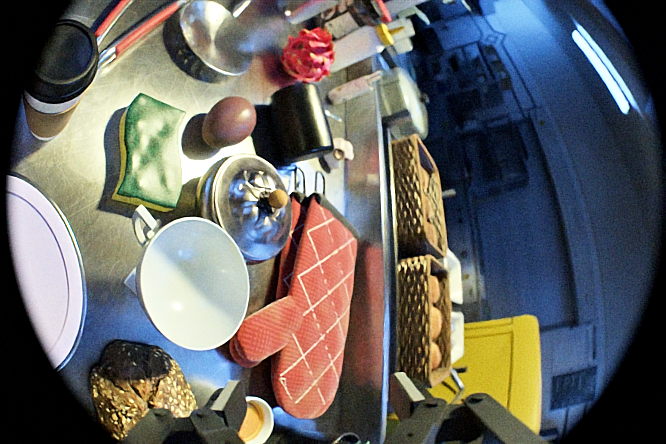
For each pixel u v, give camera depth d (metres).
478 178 3.478
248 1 0.405
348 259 0.463
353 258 0.486
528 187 2.949
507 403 0.763
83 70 0.118
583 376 1.801
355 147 0.638
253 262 0.299
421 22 4.431
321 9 0.533
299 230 0.420
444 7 4.597
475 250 2.524
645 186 1.839
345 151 0.541
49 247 0.107
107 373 0.151
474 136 3.719
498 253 2.992
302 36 0.468
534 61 3.543
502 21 4.154
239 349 0.259
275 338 0.299
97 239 0.194
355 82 0.597
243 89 0.405
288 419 0.320
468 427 0.082
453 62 3.878
